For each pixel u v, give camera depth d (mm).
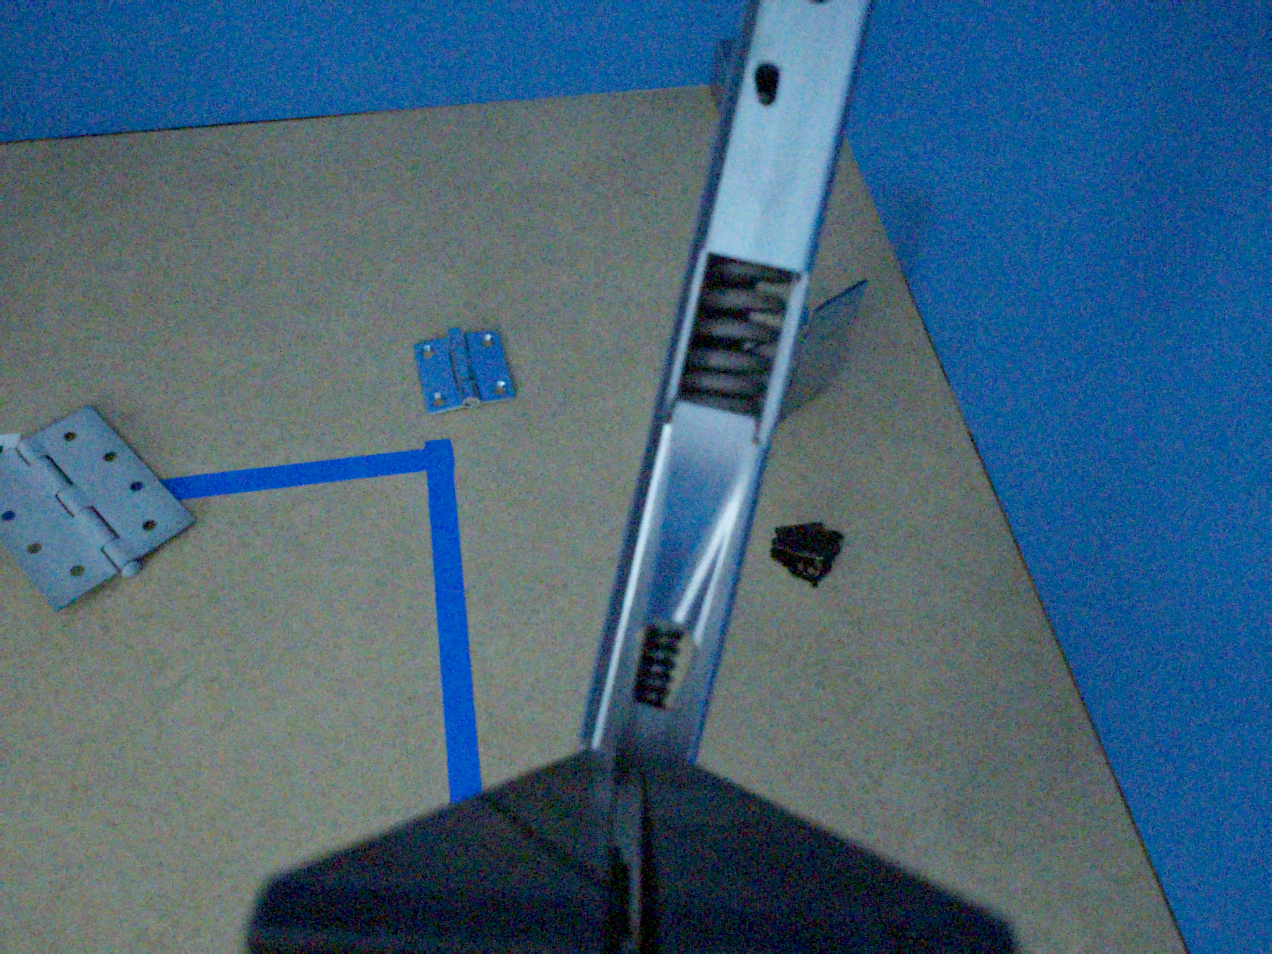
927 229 576
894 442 550
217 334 574
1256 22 327
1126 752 447
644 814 135
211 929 413
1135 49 386
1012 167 481
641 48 667
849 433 552
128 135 657
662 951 70
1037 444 489
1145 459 410
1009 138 480
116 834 431
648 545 166
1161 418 397
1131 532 425
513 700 468
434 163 652
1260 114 331
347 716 461
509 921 72
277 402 551
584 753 156
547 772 134
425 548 507
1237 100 339
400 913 72
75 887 420
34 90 623
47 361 560
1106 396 430
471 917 72
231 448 534
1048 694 478
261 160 648
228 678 469
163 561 499
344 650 478
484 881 76
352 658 476
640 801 164
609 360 573
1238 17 335
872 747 462
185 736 454
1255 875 376
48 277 592
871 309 599
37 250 603
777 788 451
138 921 414
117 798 439
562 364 570
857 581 505
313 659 475
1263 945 376
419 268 605
